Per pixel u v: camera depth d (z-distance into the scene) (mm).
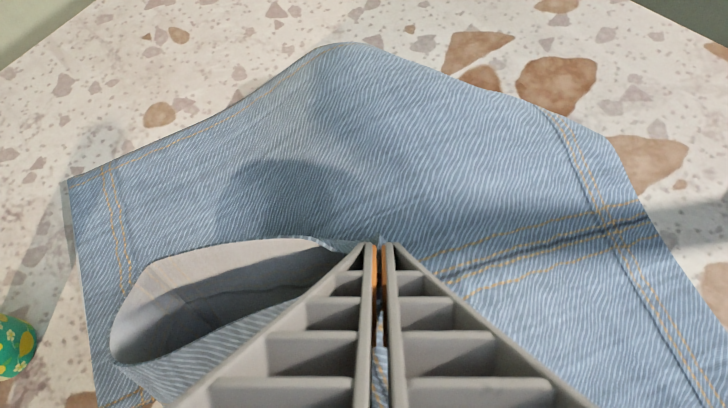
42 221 235
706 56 236
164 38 275
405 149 194
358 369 85
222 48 268
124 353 163
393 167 192
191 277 177
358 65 216
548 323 169
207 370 145
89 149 249
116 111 257
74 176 242
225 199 226
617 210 202
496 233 180
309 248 168
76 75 270
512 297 168
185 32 275
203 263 173
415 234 179
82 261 221
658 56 238
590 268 187
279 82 236
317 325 113
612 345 176
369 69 214
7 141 256
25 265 226
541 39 249
